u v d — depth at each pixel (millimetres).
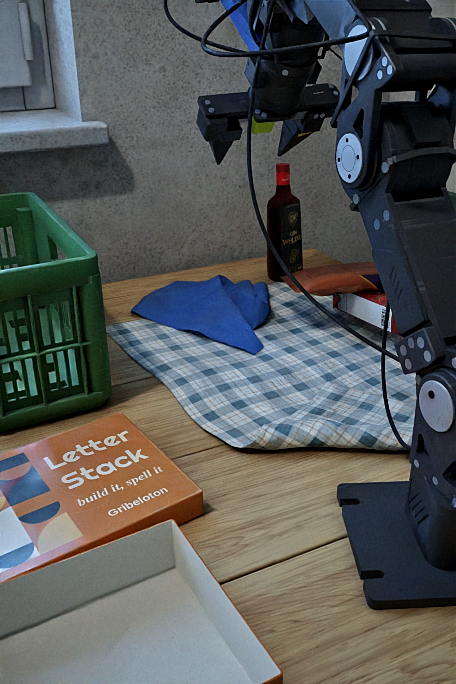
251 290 946
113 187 993
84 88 916
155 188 1023
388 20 465
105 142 921
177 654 422
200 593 452
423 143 467
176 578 480
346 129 495
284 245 979
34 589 433
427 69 442
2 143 862
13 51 989
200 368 769
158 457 577
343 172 507
